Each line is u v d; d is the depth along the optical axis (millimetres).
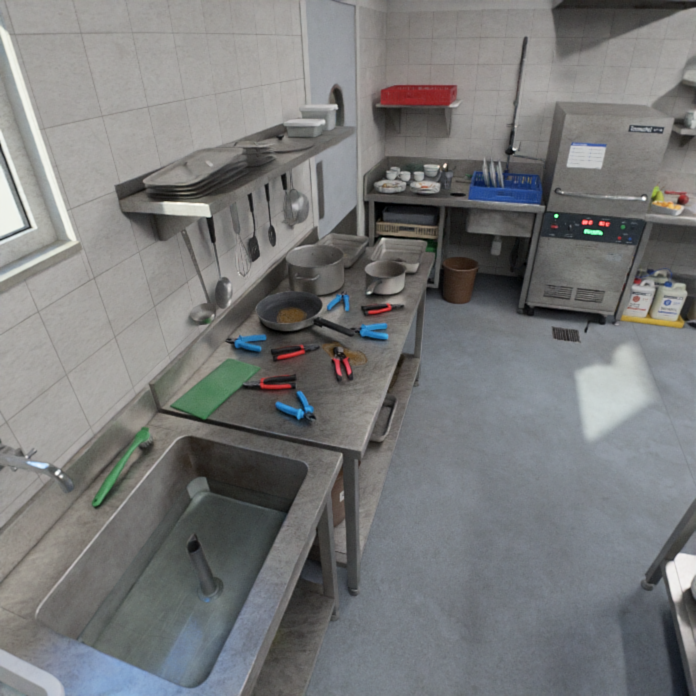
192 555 1101
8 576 984
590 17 3022
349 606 1772
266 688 1386
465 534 2022
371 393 1493
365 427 1362
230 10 1520
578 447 2429
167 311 1458
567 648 1606
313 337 1787
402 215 3588
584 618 1691
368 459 2124
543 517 2077
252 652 853
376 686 1534
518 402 2750
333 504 1731
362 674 1567
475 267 3751
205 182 1177
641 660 1554
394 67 3570
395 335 1782
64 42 958
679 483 2197
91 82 1045
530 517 2081
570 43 3140
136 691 796
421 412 2705
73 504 1150
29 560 1017
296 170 2249
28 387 1012
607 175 2867
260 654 867
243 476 1386
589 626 1666
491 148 3682
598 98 3269
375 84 3370
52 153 981
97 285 1166
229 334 1811
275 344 1753
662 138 2663
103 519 1111
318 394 1497
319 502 1143
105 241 1169
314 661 1460
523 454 2403
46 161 979
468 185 3640
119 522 1145
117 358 1273
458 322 3549
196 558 1110
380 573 1883
